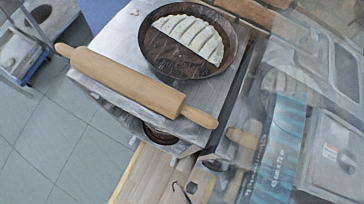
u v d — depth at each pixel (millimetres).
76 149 1236
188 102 403
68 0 1479
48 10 1410
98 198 1132
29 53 1199
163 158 1292
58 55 1453
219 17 488
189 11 505
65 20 1382
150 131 1187
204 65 440
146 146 1311
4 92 1306
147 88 341
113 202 1135
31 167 1128
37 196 1058
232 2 562
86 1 839
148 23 462
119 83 346
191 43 438
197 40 435
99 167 1213
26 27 1320
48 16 1380
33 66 1280
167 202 1181
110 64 352
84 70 358
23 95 1325
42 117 1284
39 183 1097
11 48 1234
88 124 1318
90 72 355
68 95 1380
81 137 1274
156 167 1264
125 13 482
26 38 1225
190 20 462
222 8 611
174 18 457
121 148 1284
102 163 1227
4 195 997
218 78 433
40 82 1390
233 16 615
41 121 1271
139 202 1160
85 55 353
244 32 501
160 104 339
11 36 1280
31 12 1393
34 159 1155
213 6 622
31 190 1065
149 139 1183
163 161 1285
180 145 581
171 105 336
